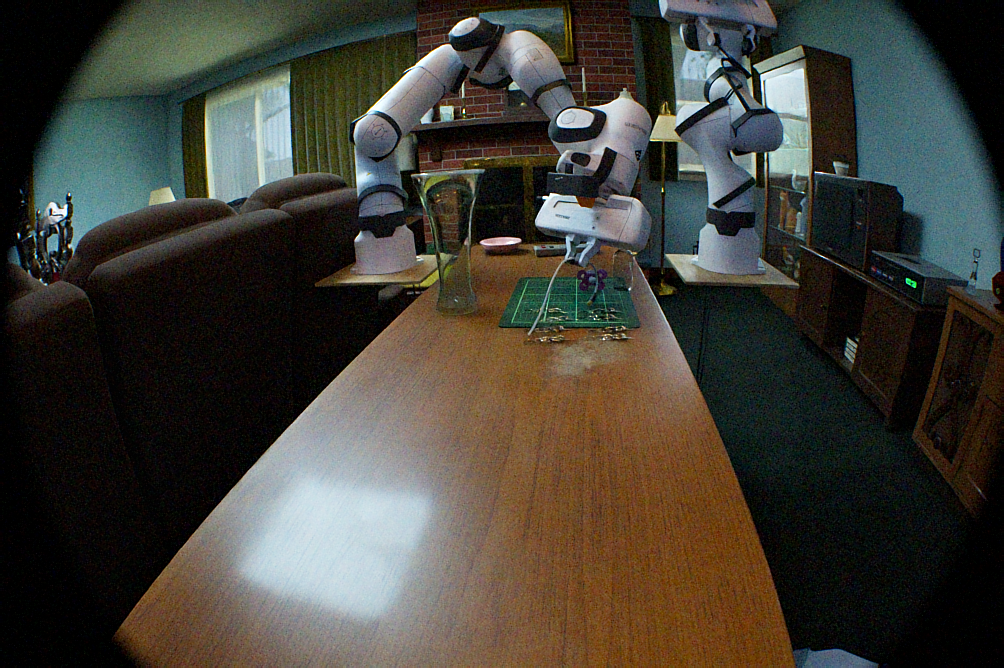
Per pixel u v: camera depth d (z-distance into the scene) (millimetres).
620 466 390
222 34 2599
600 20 2776
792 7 2428
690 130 902
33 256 783
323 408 506
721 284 897
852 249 1776
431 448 431
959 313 973
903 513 994
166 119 3782
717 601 237
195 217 729
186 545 277
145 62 2435
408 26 3286
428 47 3004
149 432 539
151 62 2504
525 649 222
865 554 908
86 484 381
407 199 3500
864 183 1583
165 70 2870
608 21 2771
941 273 1253
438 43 2985
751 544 279
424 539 317
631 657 209
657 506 336
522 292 897
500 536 319
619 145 717
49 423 316
